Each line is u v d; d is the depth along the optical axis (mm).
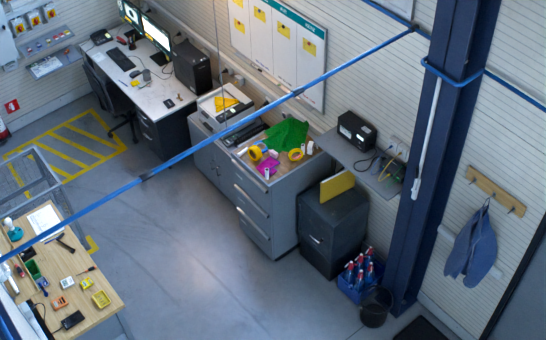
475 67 3165
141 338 4705
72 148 6200
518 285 3845
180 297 4968
